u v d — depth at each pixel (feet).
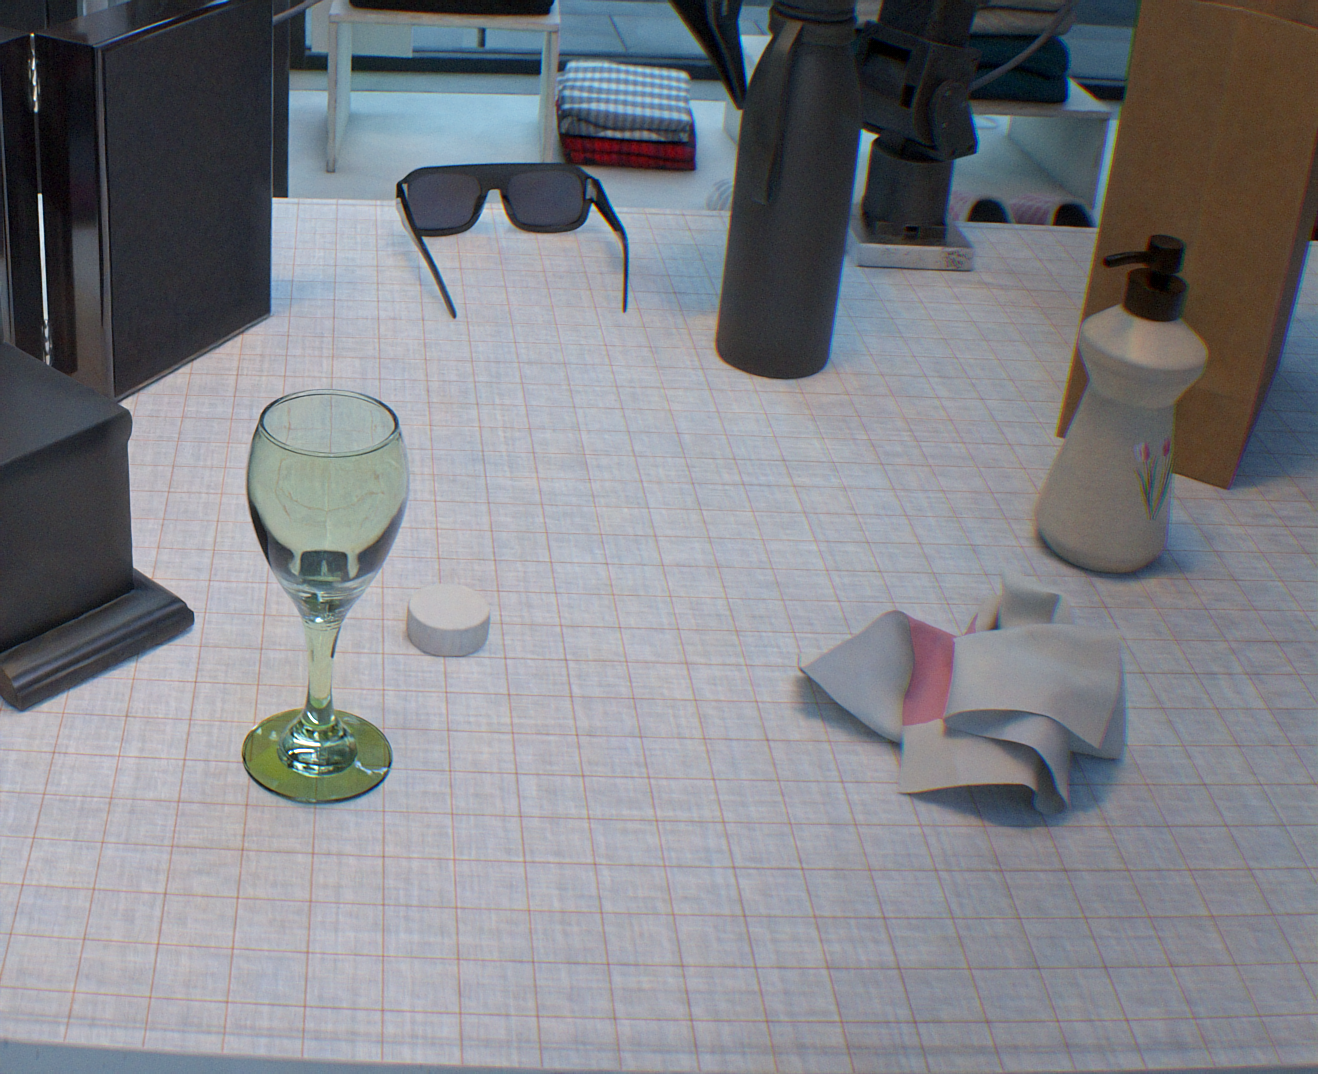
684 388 3.586
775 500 3.193
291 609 2.963
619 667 2.780
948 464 3.277
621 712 2.680
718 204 7.397
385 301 3.995
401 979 2.227
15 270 3.509
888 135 4.040
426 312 3.938
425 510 3.216
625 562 3.039
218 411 3.572
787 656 2.779
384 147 8.383
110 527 2.821
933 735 2.479
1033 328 3.777
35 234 3.520
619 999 2.171
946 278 4.020
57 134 3.403
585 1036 2.122
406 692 2.752
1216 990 2.074
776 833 2.419
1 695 2.770
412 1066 2.107
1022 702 2.380
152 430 3.514
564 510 3.196
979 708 2.405
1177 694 2.618
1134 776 2.458
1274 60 2.828
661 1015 2.142
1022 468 3.251
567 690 2.735
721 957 2.220
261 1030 2.165
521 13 7.667
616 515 3.173
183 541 3.159
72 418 2.743
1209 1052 1.987
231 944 2.298
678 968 2.210
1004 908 2.249
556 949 2.256
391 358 3.748
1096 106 7.389
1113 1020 2.054
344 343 3.817
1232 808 2.374
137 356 3.610
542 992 2.192
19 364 2.910
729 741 2.603
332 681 2.786
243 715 2.721
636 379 3.627
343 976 2.238
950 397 3.510
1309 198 3.025
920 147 3.982
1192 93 2.955
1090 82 8.902
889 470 3.268
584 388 3.601
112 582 2.867
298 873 2.410
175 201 3.557
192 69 3.477
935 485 3.213
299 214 4.458
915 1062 2.035
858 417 3.452
